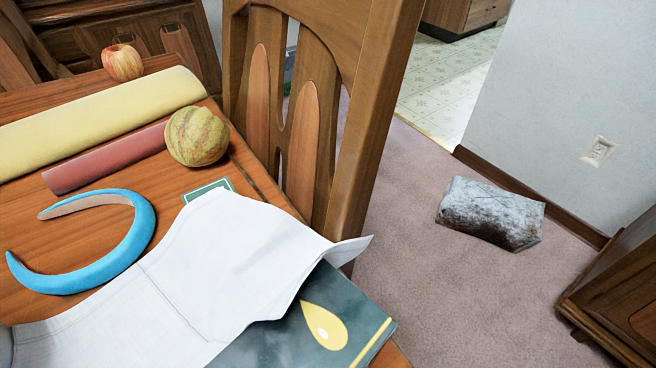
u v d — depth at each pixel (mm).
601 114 1013
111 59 642
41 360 277
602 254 1026
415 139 1697
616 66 930
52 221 419
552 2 990
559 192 1242
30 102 634
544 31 1042
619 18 879
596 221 1174
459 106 1921
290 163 474
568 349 959
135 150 485
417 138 1703
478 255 1191
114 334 310
